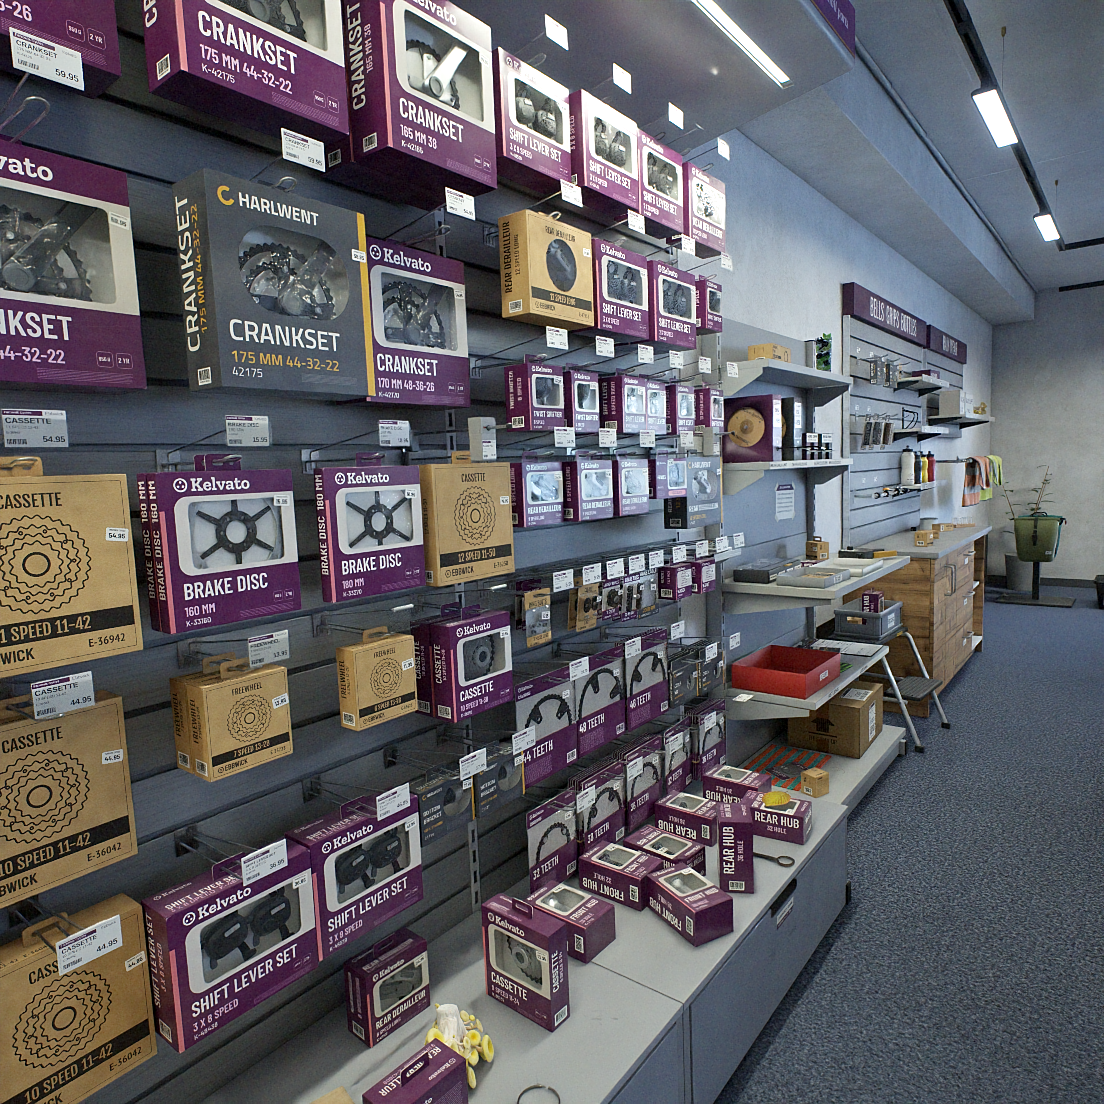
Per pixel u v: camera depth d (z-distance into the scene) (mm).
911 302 4962
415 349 1408
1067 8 2609
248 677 1100
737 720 2951
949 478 6107
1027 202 4631
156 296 1144
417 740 1591
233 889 1094
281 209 1085
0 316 903
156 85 1010
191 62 979
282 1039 1361
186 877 1212
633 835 1917
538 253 1530
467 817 1486
